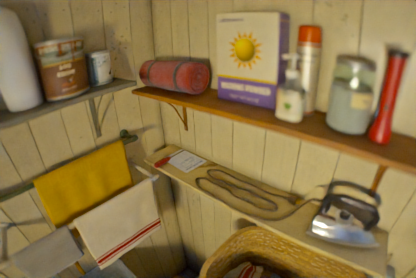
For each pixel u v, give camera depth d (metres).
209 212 1.197
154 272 1.460
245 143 0.844
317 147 0.657
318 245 0.570
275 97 0.593
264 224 0.668
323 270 0.736
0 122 0.440
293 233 0.623
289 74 0.495
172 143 1.168
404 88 0.423
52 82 0.558
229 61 0.634
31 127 0.645
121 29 0.817
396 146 0.406
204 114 0.928
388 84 0.370
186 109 0.991
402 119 0.451
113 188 0.904
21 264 0.526
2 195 0.553
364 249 0.525
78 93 0.623
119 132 0.972
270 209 0.717
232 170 0.940
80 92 0.629
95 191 0.824
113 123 0.934
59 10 0.597
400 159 0.357
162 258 1.490
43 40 0.592
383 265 0.468
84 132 0.833
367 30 0.431
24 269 0.535
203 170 0.944
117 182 0.908
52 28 0.601
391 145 0.411
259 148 0.810
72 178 0.724
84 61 0.631
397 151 0.386
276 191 0.807
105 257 0.798
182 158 1.034
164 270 1.553
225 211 1.097
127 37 0.853
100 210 0.746
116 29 0.799
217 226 1.203
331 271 0.712
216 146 0.956
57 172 0.683
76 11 0.642
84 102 0.797
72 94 0.606
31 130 0.647
